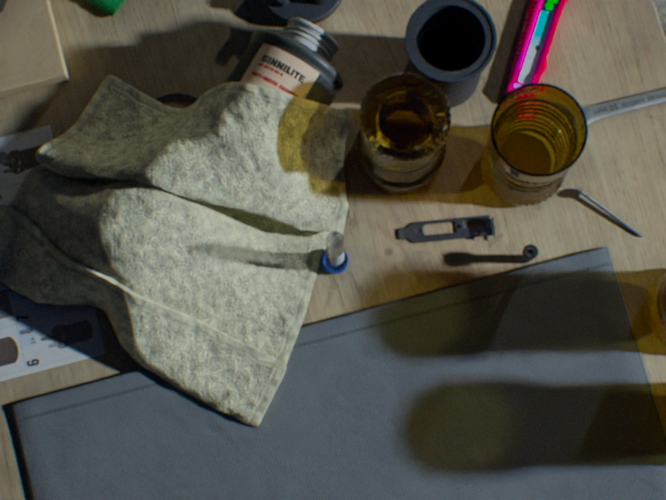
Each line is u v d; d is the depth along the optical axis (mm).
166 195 1328
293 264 1391
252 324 1372
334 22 1439
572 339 1379
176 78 1428
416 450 1360
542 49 1425
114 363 1379
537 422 1365
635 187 1409
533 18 1428
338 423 1365
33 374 1377
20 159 1413
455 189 1409
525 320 1382
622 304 1386
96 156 1374
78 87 1427
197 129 1338
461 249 1399
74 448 1360
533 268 1389
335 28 1438
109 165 1351
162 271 1331
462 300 1385
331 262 1358
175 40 1435
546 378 1372
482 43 1359
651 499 1352
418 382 1371
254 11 1441
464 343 1378
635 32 1437
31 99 1425
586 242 1400
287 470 1357
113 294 1340
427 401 1368
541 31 1429
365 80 1428
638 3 1442
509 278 1388
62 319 1386
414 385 1371
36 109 1423
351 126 1420
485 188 1409
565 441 1362
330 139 1385
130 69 1430
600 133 1419
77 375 1377
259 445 1361
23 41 1415
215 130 1327
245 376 1364
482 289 1386
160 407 1367
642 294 1391
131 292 1334
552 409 1367
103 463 1358
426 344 1378
